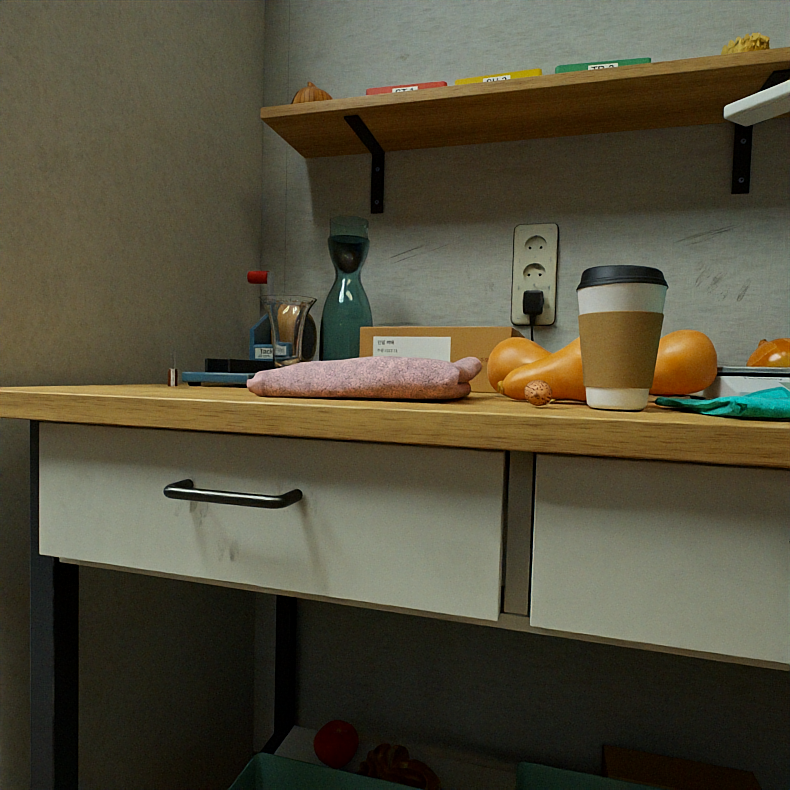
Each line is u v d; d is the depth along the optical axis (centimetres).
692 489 34.6
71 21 62.8
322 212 102.4
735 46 73.5
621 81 72.8
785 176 82.2
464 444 36.2
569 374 46.5
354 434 38.3
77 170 64.3
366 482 40.5
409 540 39.7
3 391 46.8
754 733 85.8
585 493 36.3
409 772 85.6
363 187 100.1
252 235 102.6
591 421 34.0
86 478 47.4
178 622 85.6
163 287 79.4
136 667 76.9
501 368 57.7
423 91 79.4
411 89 82.6
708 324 85.6
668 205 86.6
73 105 63.5
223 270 93.9
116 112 69.7
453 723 98.9
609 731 91.7
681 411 42.4
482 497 38.2
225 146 93.1
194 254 86.1
